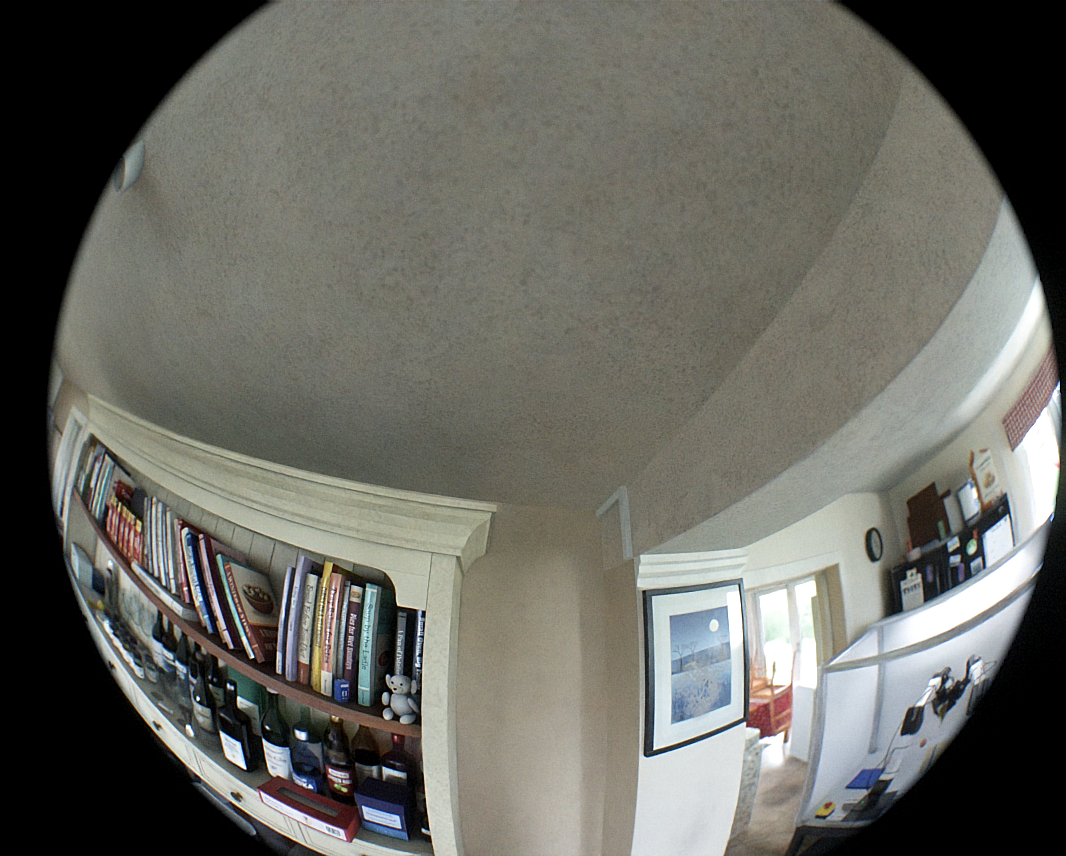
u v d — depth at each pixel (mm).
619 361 452
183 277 224
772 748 1490
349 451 682
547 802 419
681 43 112
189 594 315
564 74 156
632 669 576
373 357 437
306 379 467
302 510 470
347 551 474
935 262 105
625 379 484
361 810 182
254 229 225
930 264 113
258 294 306
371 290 340
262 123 116
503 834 317
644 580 666
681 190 246
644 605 623
